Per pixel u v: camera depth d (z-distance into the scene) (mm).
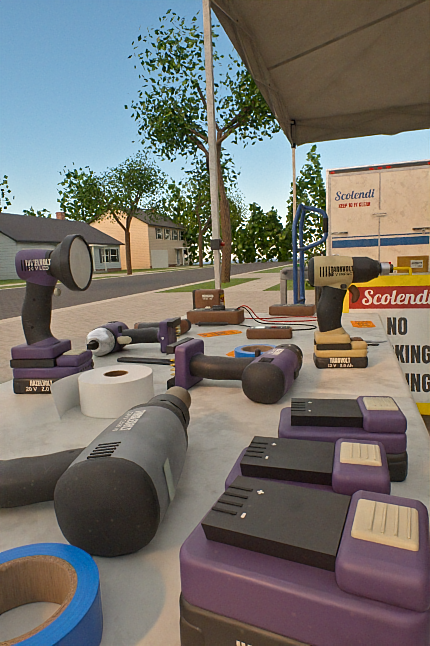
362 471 294
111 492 289
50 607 265
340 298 778
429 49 3588
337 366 781
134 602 266
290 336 1072
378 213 6433
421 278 2320
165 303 9538
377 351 904
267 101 3362
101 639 241
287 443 350
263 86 3211
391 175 6353
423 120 4255
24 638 209
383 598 176
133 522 289
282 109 3920
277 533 206
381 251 6545
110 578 287
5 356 4616
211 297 1540
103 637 242
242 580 198
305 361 845
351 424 406
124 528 290
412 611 173
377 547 188
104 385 574
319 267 765
